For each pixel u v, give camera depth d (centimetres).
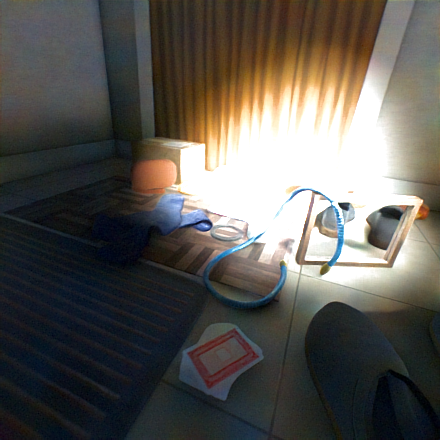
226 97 102.5
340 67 84.4
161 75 109.4
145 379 30.9
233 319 40.4
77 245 56.5
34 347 33.7
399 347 37.4
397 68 79.9
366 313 43.2
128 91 119.9
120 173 108.8
